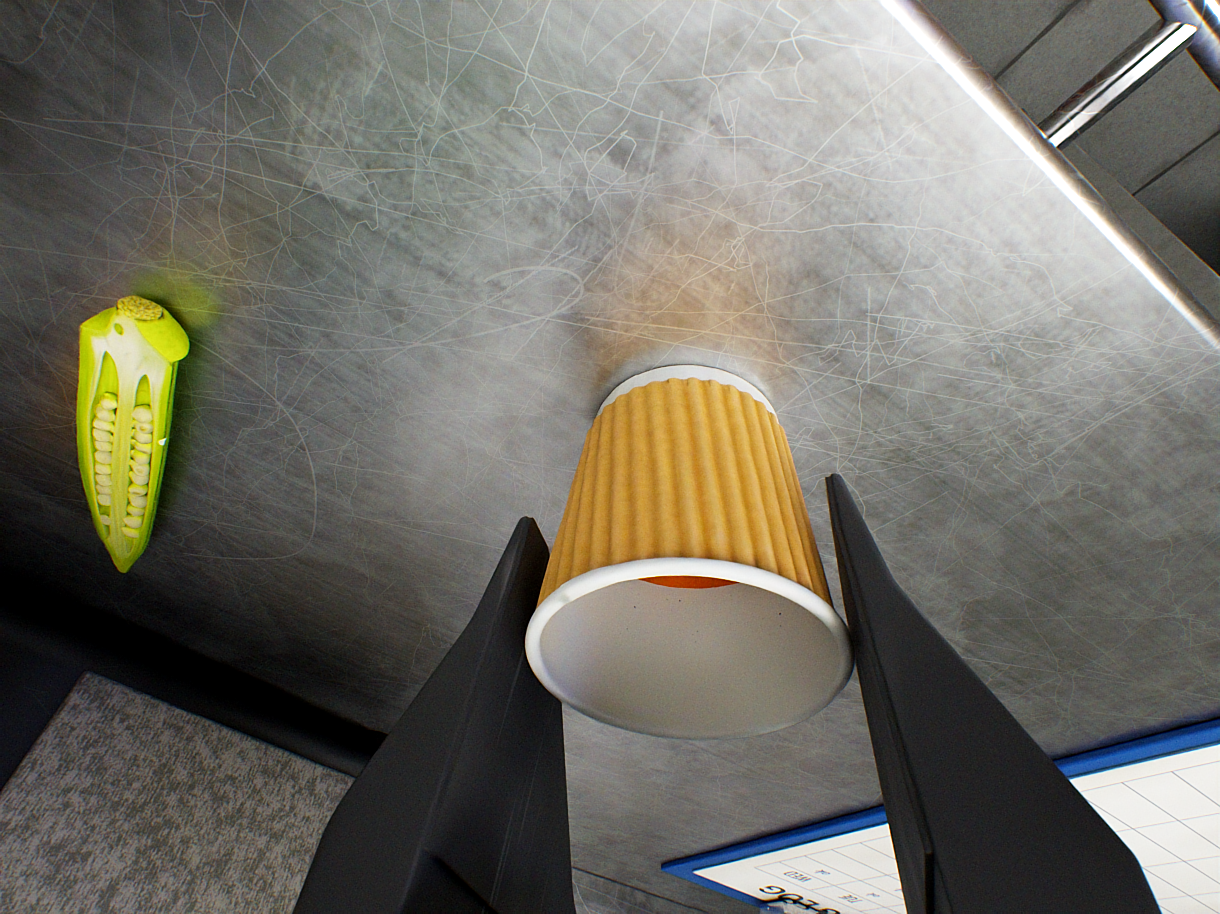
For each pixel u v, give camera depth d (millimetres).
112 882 223
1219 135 983
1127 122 984
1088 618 212
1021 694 245
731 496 128
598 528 129
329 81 128
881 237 138
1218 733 242
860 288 146
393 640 265
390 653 272
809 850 358
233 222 150
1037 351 151
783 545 124
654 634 169
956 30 930
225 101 133
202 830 246
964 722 94
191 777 252
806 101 122
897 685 101
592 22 117
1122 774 267
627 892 443
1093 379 154
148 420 178
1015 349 151
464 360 170
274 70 128
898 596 112
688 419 146
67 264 163
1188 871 323
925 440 171
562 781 153
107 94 134
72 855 220
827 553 204
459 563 227
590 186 137
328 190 143
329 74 127
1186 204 1051
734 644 163
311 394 183
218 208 148
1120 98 177
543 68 123
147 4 123
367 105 131
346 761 295
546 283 153
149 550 242
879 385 162
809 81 120
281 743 281
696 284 149
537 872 137
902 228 136
